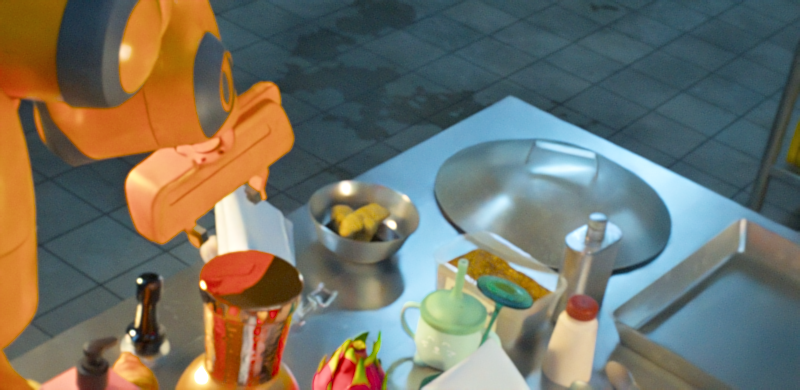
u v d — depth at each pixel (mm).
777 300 2059
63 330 3061
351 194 2054
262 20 4467
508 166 2155
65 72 952
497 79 4363
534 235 2059
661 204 2219
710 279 2080
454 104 4186
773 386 1885
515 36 4641
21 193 973
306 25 4483
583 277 1888
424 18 4654
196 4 1402
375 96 4156
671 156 4115
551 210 2079
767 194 4011
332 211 2016
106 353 1744
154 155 1529
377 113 4072
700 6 5082
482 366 1574
